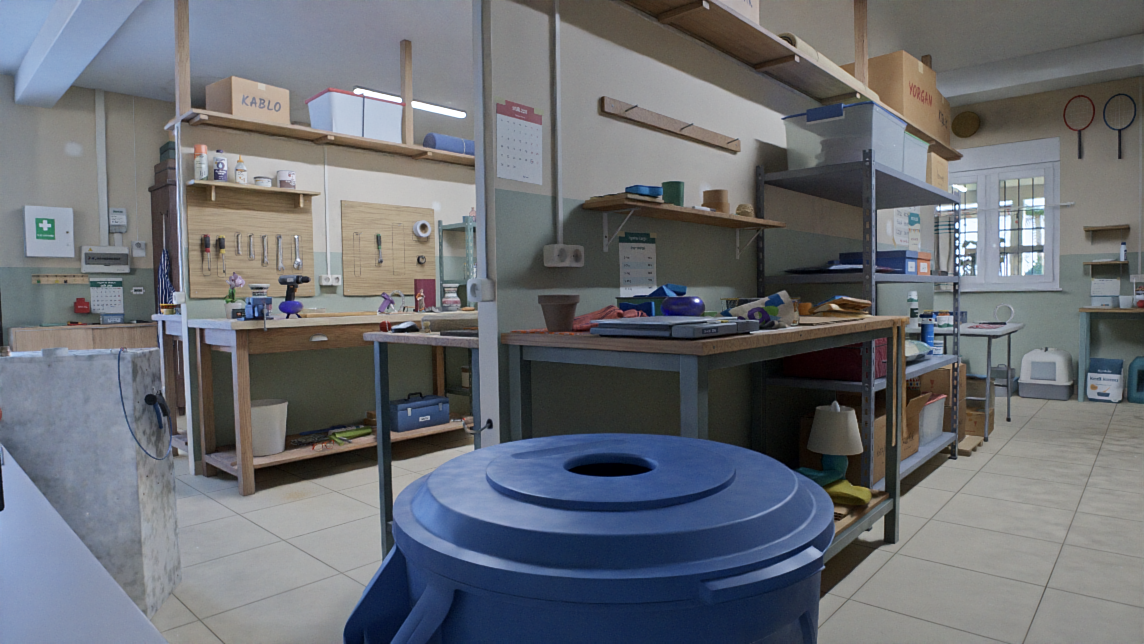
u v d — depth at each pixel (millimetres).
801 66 2913
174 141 5577
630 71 2260
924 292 4960
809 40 4755
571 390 2075
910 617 1950
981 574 2227
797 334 1756
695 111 2564
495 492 823
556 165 1997
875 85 4085
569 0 2029
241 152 3819
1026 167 6138
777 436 3152
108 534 1943
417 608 715
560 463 923
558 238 2005
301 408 4125
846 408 2616
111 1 3389
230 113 3661
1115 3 4059
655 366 1522
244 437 3270
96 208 5507
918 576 2231
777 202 3098
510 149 1865
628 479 837
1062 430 4424
